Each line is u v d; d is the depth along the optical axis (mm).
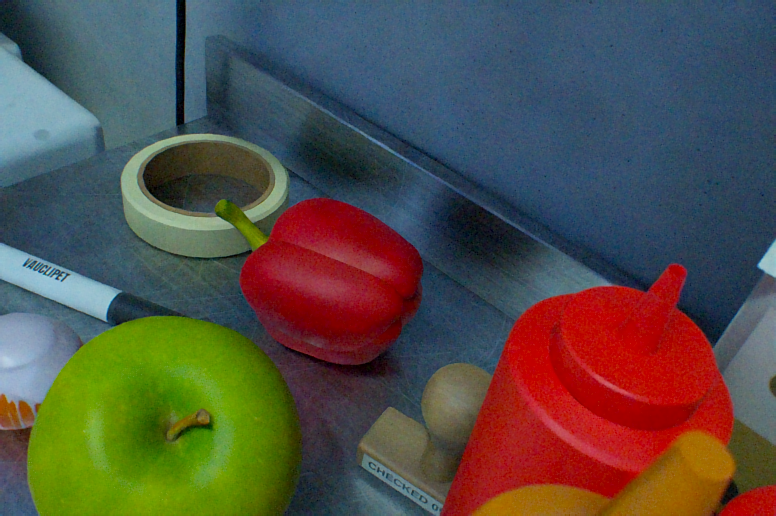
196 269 393
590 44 330
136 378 220
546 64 349
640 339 154
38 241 390
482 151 398
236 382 227
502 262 389
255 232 353
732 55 292
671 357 157
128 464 210
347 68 439
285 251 320
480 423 184
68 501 207
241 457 219
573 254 360
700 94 307
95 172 444
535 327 173
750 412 176
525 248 374
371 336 323
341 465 315
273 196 415
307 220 330
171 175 448
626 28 315
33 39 704
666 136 325
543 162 375
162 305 369
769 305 164
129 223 406
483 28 363
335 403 340
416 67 403
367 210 445
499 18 355
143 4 553
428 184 400
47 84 514
